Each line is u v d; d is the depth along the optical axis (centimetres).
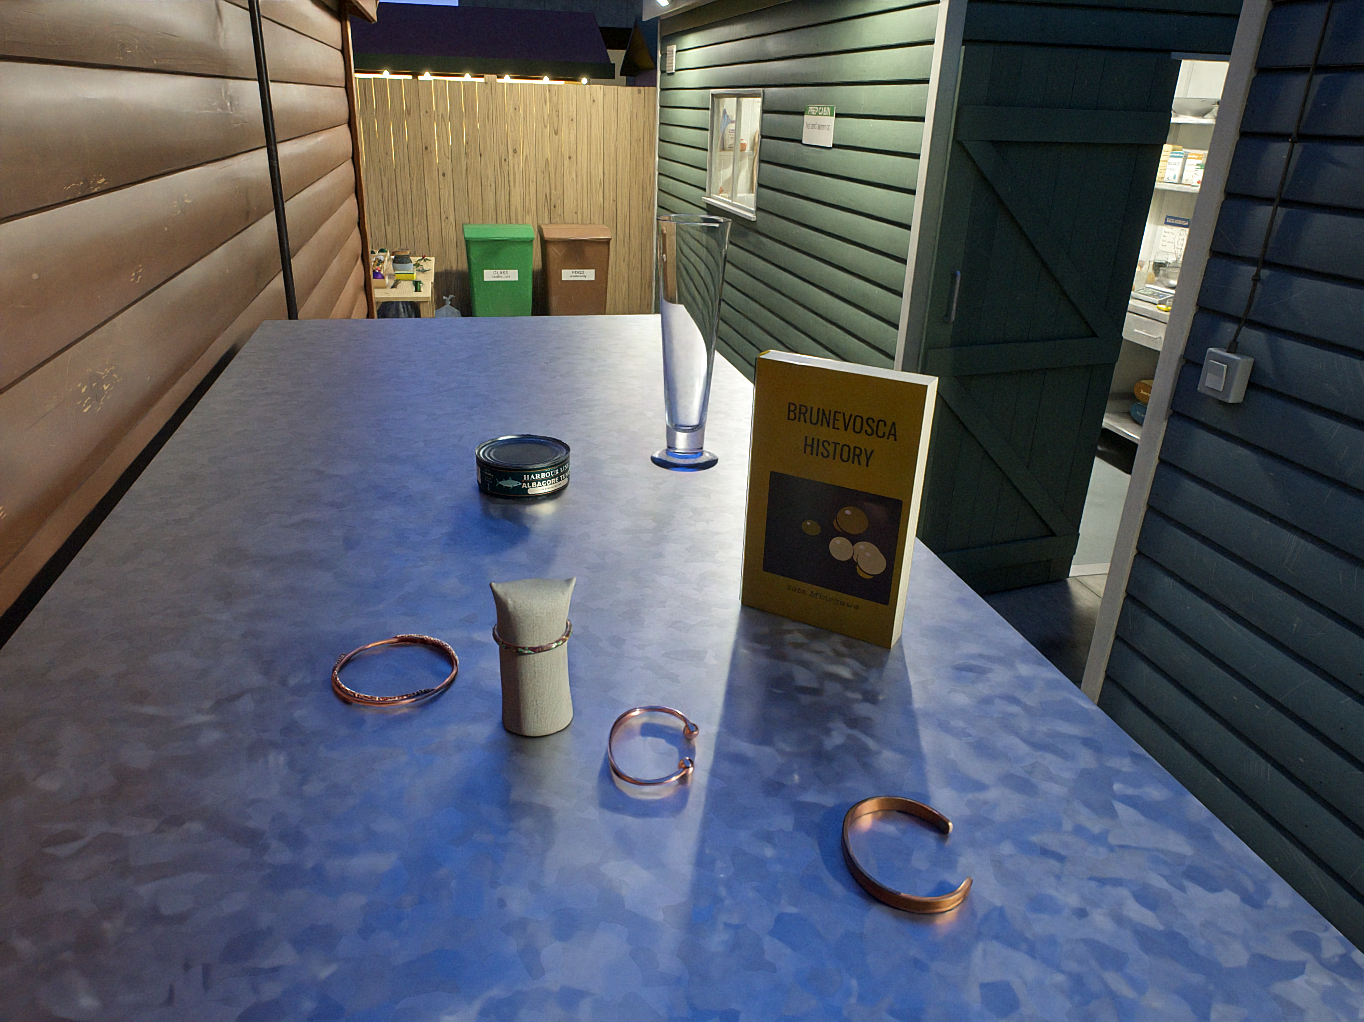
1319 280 177.8
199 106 126.4
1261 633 195.9
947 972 38.8
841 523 60.7
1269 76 185.9
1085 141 314.6
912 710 55.6
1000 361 336.5
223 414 102.3
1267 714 194.7
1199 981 38.7
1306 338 181.7
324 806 46.7
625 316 155.4
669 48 665.7
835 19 386.6
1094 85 310.0
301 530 75.9
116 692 54.9
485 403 108.9
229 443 94.0
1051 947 40.1
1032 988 38.2
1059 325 342.7
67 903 40.7
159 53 110.6
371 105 685.4
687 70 627.1
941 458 345.9
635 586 68.8
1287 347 185.0
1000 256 321.9
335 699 54.9
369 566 70.5
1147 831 46.8
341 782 48.3
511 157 719.2
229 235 141.5
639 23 1253.3
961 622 65.4
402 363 124.0
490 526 77.7
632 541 75.9
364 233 340.0
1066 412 360.2
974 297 324.3
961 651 61.9
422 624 63.0
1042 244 324.2
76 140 83.4
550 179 731.4
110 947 38.6
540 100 708.2
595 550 74.1
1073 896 42.7
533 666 50.3
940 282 316.9
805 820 46.8
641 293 781.2
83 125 85.3
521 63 1084.3
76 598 64.8
